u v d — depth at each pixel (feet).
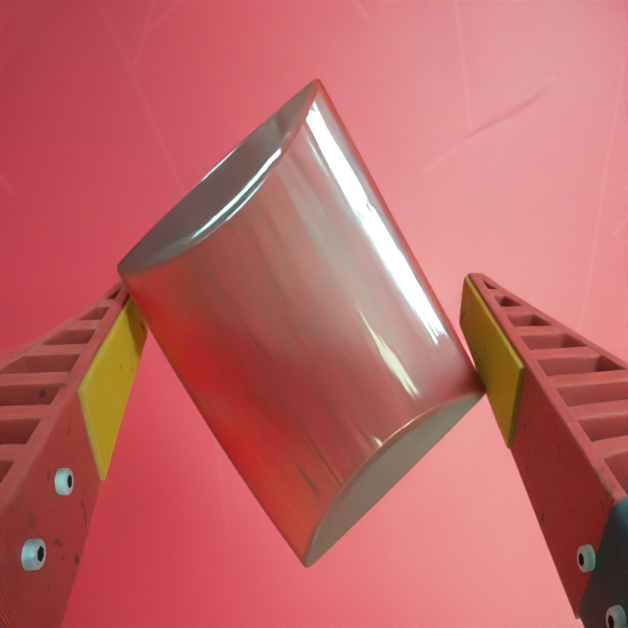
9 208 0.753
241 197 0.295
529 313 0.376
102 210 0.816
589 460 0.247
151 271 0.284
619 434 0.293
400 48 0.976
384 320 0.331
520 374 0.318
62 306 0.806
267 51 0.890
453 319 1.080
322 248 0.313
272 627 1.016
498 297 0.395
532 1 1.058
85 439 0.237
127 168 0.824
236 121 0.887
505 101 1.064
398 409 0.336
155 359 0.881
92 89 0.783
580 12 1.100
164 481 0.909
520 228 1.109
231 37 0.863
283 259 0.304
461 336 1.091
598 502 0.237
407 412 0.339
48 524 0.192
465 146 1.046
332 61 0.935
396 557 1.097
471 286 0.406
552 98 1.100
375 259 0.329
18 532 0.169
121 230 0.833
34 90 0.746
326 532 0.336
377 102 0.975
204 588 0.956
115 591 0.889
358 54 0.950
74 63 0.765
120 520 0.882
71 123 0.776
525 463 0.318
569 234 1.152
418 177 1.021
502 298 0.396
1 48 0.721
